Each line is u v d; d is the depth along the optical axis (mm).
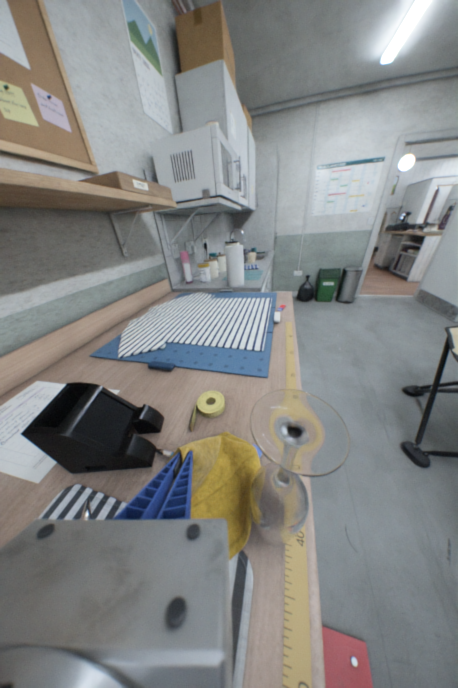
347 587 688
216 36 948
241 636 161
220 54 984
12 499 272
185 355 556
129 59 753
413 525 811
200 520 81
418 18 1230
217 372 484
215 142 802
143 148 890
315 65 1658
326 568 735
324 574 722
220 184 886
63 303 620
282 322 698
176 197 967
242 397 406
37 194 394
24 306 521
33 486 286
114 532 77
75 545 71
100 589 57
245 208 2091
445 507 849
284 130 2340
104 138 694
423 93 1870
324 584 700
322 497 936
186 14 921
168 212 1038
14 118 445
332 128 2216
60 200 470
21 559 66
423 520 821
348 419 1291
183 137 819
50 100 510
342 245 2884
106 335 735
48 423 260
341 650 571
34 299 542
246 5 1128
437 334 2081
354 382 1577
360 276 2842
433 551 737
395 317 2512
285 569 195
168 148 856
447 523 802
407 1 1118
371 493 928
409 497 897
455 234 2318
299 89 1974
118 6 671
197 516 236
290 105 2176
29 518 251
